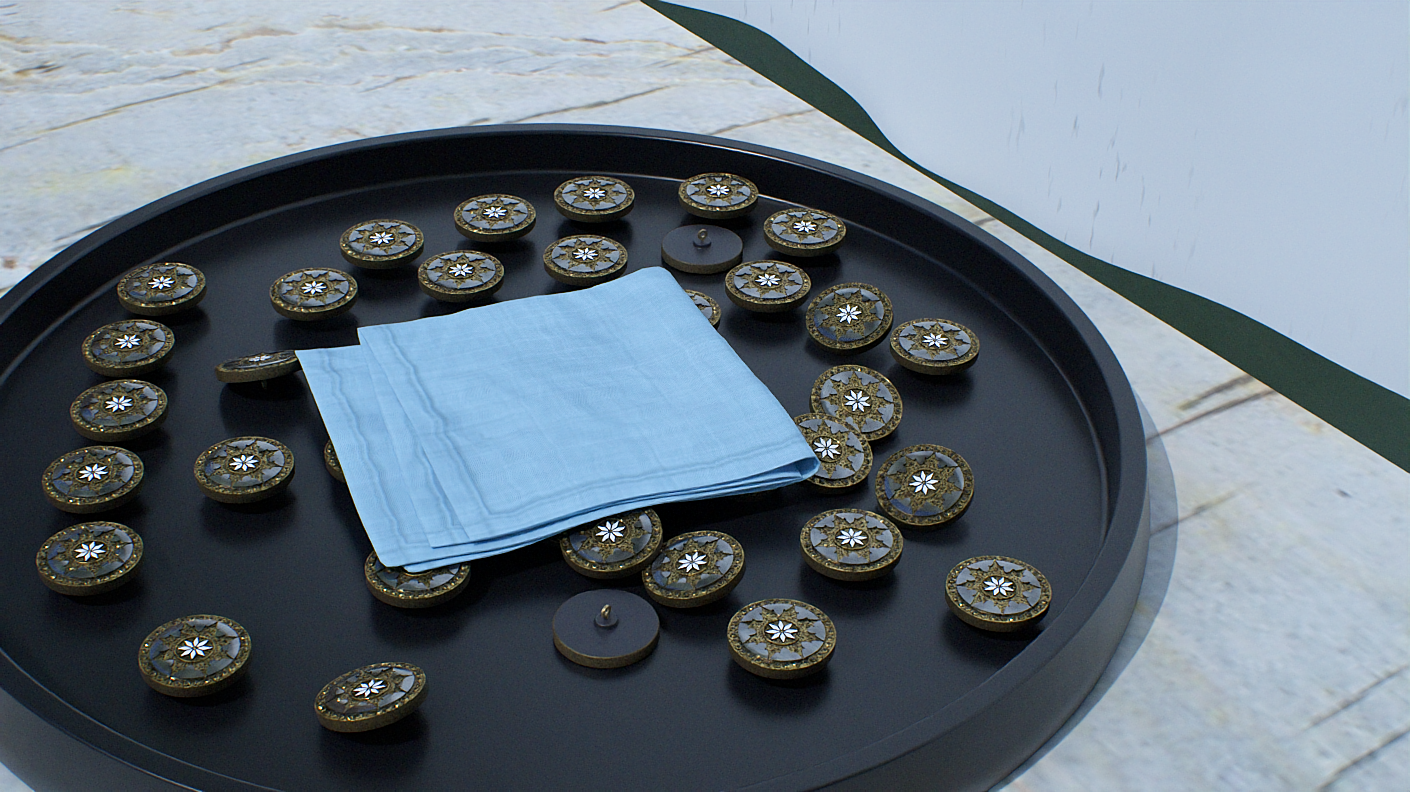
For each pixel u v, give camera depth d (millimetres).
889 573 545
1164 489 597
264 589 534
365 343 610
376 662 511
